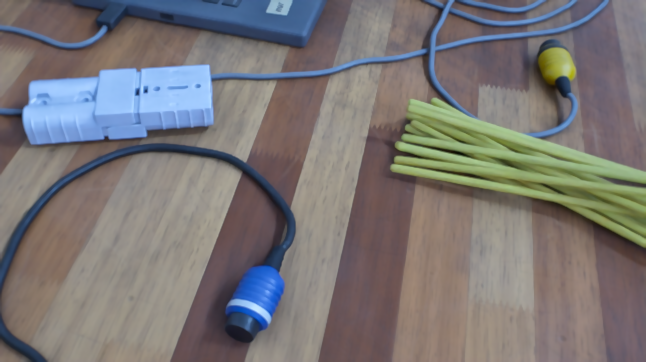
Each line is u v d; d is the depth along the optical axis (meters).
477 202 0.476
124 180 0.478
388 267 0.435
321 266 0.433
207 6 0.603
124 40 0.590
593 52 0.603
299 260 0.436
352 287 0.423
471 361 0.391
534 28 0.625
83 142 0.502
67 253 0.433
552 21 0.634
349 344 0.396
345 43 0.599
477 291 0.425
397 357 0.391
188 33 0.601
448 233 0.456
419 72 0.574
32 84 0.502
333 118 0.531
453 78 0.570
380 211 0.467
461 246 0.449
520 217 0.468
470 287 0.427
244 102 0.540
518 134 0.498
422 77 0.570
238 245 0.442
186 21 0.602
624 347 0.401
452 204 0.474
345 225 0.457
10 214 0.453
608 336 0.406
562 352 0.398
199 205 0.465
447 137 0.503
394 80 0.566
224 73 0.556
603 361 0.394
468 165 0.478
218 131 0.516
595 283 0.432
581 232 0.460
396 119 0.532
